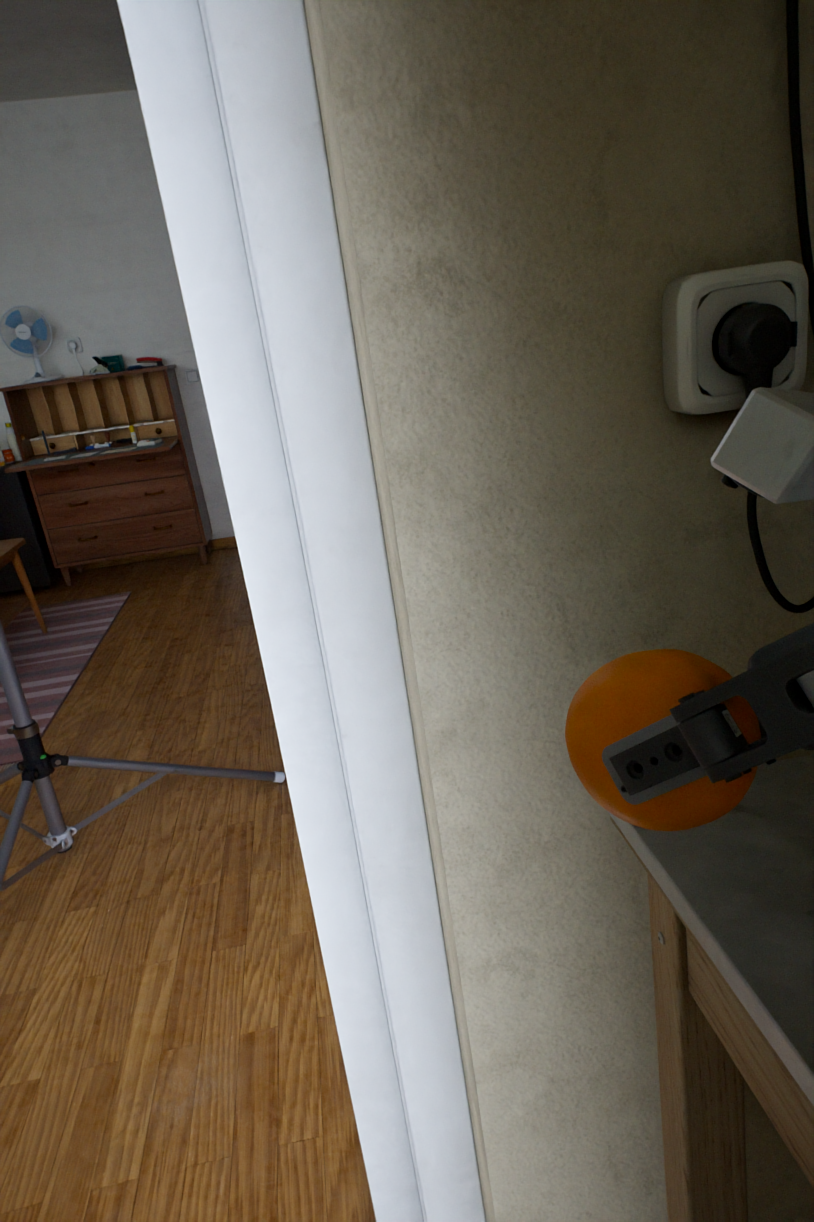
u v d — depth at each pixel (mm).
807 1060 357
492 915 658
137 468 4841
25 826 2196
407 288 503
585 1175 759
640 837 515
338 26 458
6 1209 1315
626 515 567
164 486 4891
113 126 4639
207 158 659
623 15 474
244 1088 1453
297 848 2102
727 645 608
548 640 589
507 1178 748
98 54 4036
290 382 607
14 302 4847
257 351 708
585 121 488
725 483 260
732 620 602
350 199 485
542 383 531
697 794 300
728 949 421
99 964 1803
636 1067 726
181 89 643
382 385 519
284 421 615
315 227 577
